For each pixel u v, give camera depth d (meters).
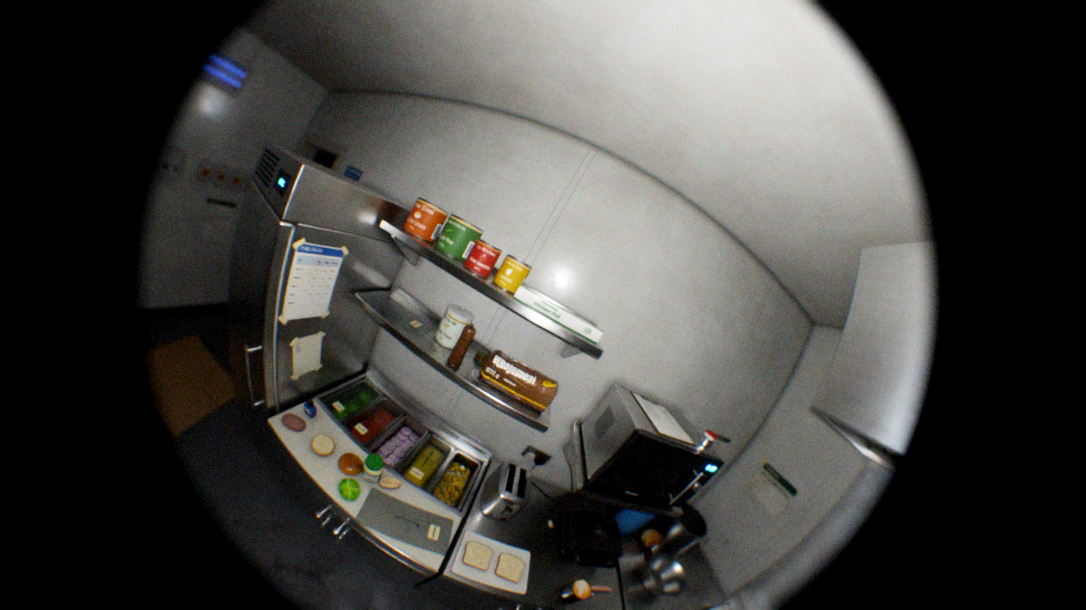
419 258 1.030
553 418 0.985
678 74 0.346
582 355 0.959
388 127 1.039
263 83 0.514
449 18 0.389
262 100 0.598
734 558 0.371
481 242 0.736
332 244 0.582
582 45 0.401
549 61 0.513
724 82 0.281
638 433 0.548
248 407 0.481
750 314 0.847
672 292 0.902
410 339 0.755
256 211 0.386
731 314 0.864
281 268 0.414
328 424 0.624
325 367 0.744
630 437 0.569
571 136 0.923
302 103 0.950
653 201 0.895
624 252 0.922
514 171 0.961
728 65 0.234
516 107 0.869
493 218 0.980
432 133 1.003
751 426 0.849
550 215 0.951
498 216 0.977
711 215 0.839
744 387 0.858
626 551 0.618
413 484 0.646
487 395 0.719
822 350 0.637
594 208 0.928
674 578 0.404
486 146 0.971
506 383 0.753
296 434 0.470
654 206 0.895
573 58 0.464
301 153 1.184
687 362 0.901
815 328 0.740
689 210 0.874
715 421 0.884
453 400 1.041
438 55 0.603
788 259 0.629
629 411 0.674
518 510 0.649
